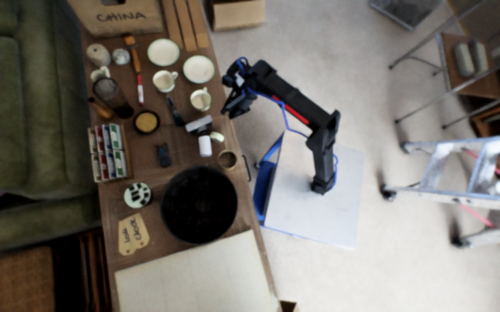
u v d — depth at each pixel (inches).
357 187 41.05
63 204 40.27
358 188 41.03
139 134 39.90
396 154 77.87
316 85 80.90
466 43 68.36
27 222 38.71
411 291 67.17
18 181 32.94
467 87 64.20
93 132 37.29
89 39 43.24
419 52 90.40
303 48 84.20
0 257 46.41
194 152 40.27
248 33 82.95
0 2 38.53
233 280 35.16
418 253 70.25
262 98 77.08
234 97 32.76
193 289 34.21
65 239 59.93
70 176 36.61
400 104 83.17
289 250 65.95
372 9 93.11
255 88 27.92
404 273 68.23
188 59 43.83
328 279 65.25
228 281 35.04
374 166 75.77
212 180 39.30
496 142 56.87
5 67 36.02
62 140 36.82
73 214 39.91
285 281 63.77
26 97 36.84
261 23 84.74
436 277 69.08
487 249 73.26
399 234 71.03
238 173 40.27
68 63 43.63
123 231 35.73
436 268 69.76
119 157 36.87
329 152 29.65
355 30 89.29
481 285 70.11
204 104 42.43
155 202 37.44
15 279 45.41
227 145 41.31
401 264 68.79
